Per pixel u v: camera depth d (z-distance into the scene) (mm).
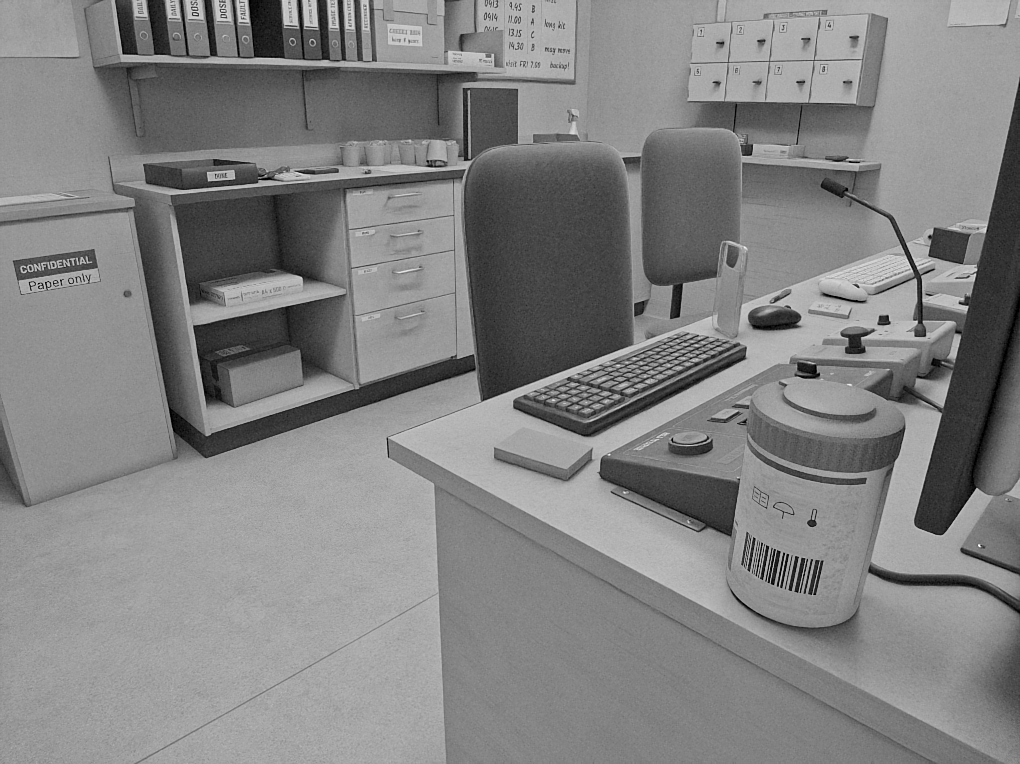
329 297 2686
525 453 815
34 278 1946
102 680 1454
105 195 2159
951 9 2617
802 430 503
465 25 3249
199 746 1306
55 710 1374
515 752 888
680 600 605
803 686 535
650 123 3721
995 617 567
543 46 3610
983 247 412
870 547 542
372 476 2292
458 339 3011
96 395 2154
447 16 3166
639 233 3769
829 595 542
